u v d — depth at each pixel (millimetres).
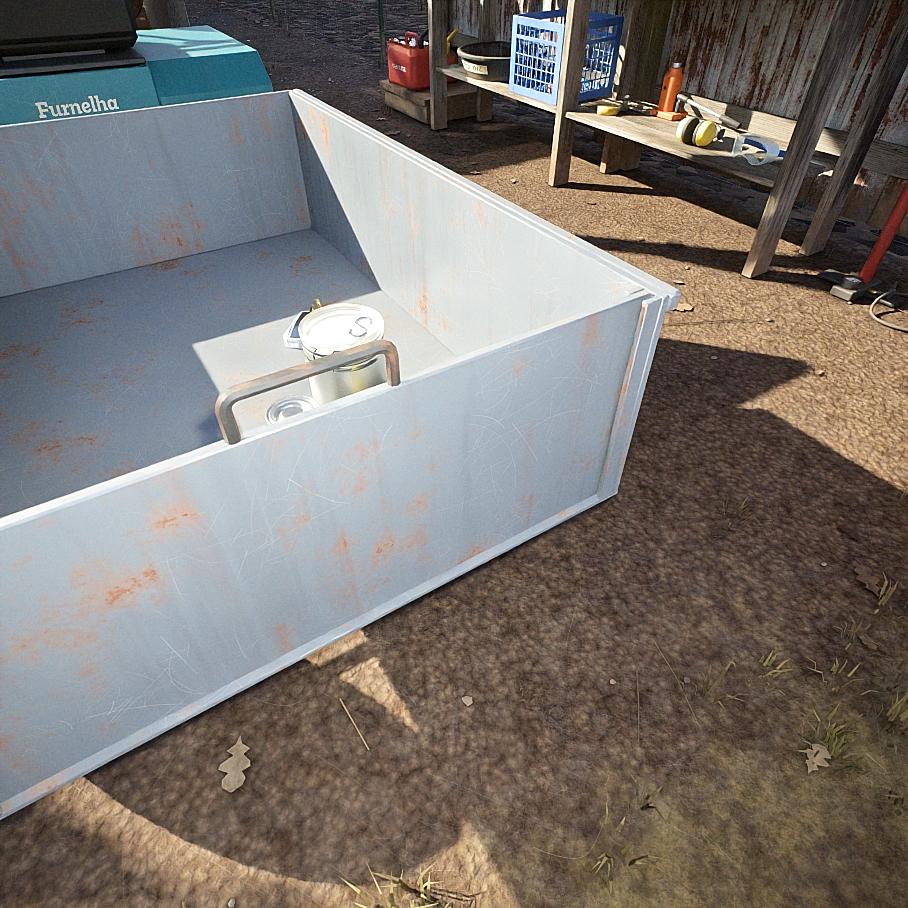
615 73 2839
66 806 879
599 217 2459
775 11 2178
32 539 413
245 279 1304
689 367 1676
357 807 872
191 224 1355
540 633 1073
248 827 856
